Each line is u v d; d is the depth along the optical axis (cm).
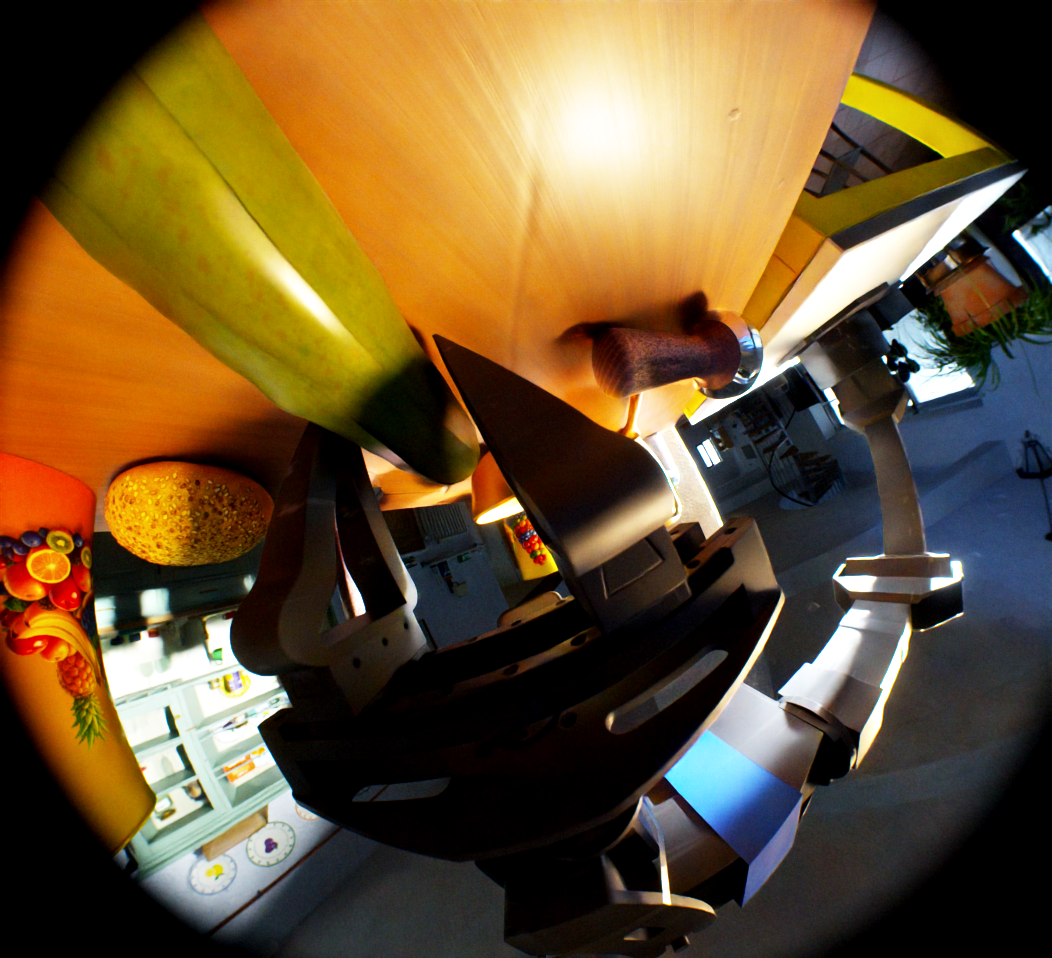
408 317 5.4
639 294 8.1
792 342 16.8
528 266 5.5
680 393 26.1
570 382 13.5
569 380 13.2
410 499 20.0
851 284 7.0
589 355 11.5
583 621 5.4
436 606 222.9
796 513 266.9
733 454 735.1
